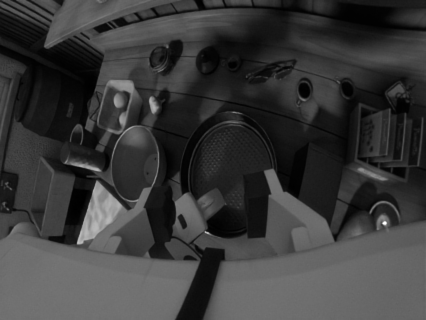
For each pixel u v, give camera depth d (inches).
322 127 9.35
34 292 1.99
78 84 64.73
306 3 9.20
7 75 65.20
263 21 11.78
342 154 7.52
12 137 72.22
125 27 25.79
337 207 7.48
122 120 26.44
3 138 68.30
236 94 16.73
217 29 16.86
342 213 6.98
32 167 80.84
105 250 2.65
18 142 74.34
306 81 10.40
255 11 11.74
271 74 13.73
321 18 6.67
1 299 2.03
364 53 4.57
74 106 61.07
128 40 28.63
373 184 4.71
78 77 85.15
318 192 7.26
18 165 76.41
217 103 18.38
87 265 2.09
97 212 32.10
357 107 5.55
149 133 21.38
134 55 29.72
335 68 7.89
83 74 78.52
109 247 2.67
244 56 16.13
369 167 4.53
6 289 2.18
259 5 14.67
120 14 14.11
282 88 12.80
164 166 19.23
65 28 22.23
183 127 21.42
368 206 4.91
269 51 13.84
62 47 57.25
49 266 2.32
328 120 8.83
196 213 11.09
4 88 72.26
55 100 56.42
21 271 2.42
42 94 53.88
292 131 11.89
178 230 11.60
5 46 61.75
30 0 34.13
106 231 3.03
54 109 56.87
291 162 11.77
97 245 2.82
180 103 22.12
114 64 33.51
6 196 74.38
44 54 69.13
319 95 9.57
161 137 23.71
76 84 63.63
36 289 2.03
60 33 23.35
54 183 67.88
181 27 19.85
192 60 21.34
